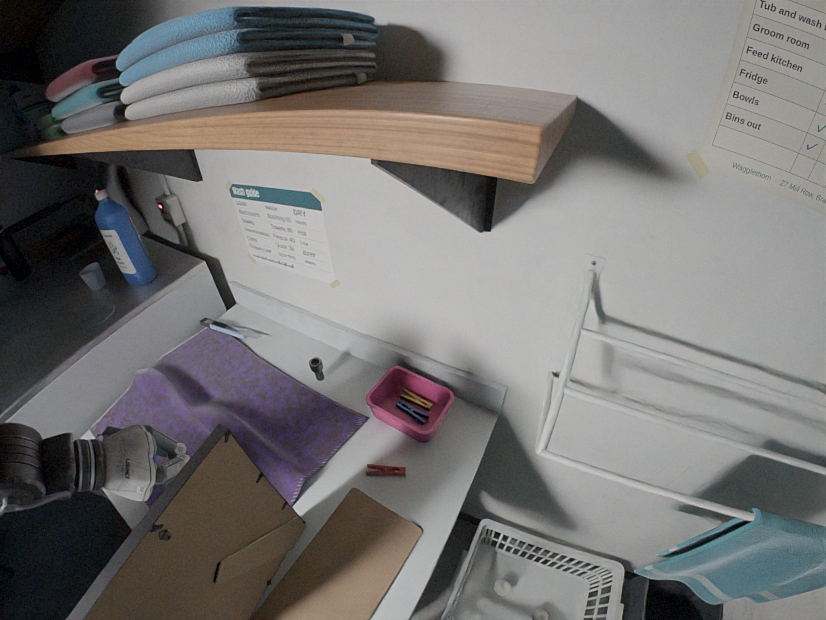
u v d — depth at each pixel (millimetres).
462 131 125
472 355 648
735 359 394
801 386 354
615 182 355
